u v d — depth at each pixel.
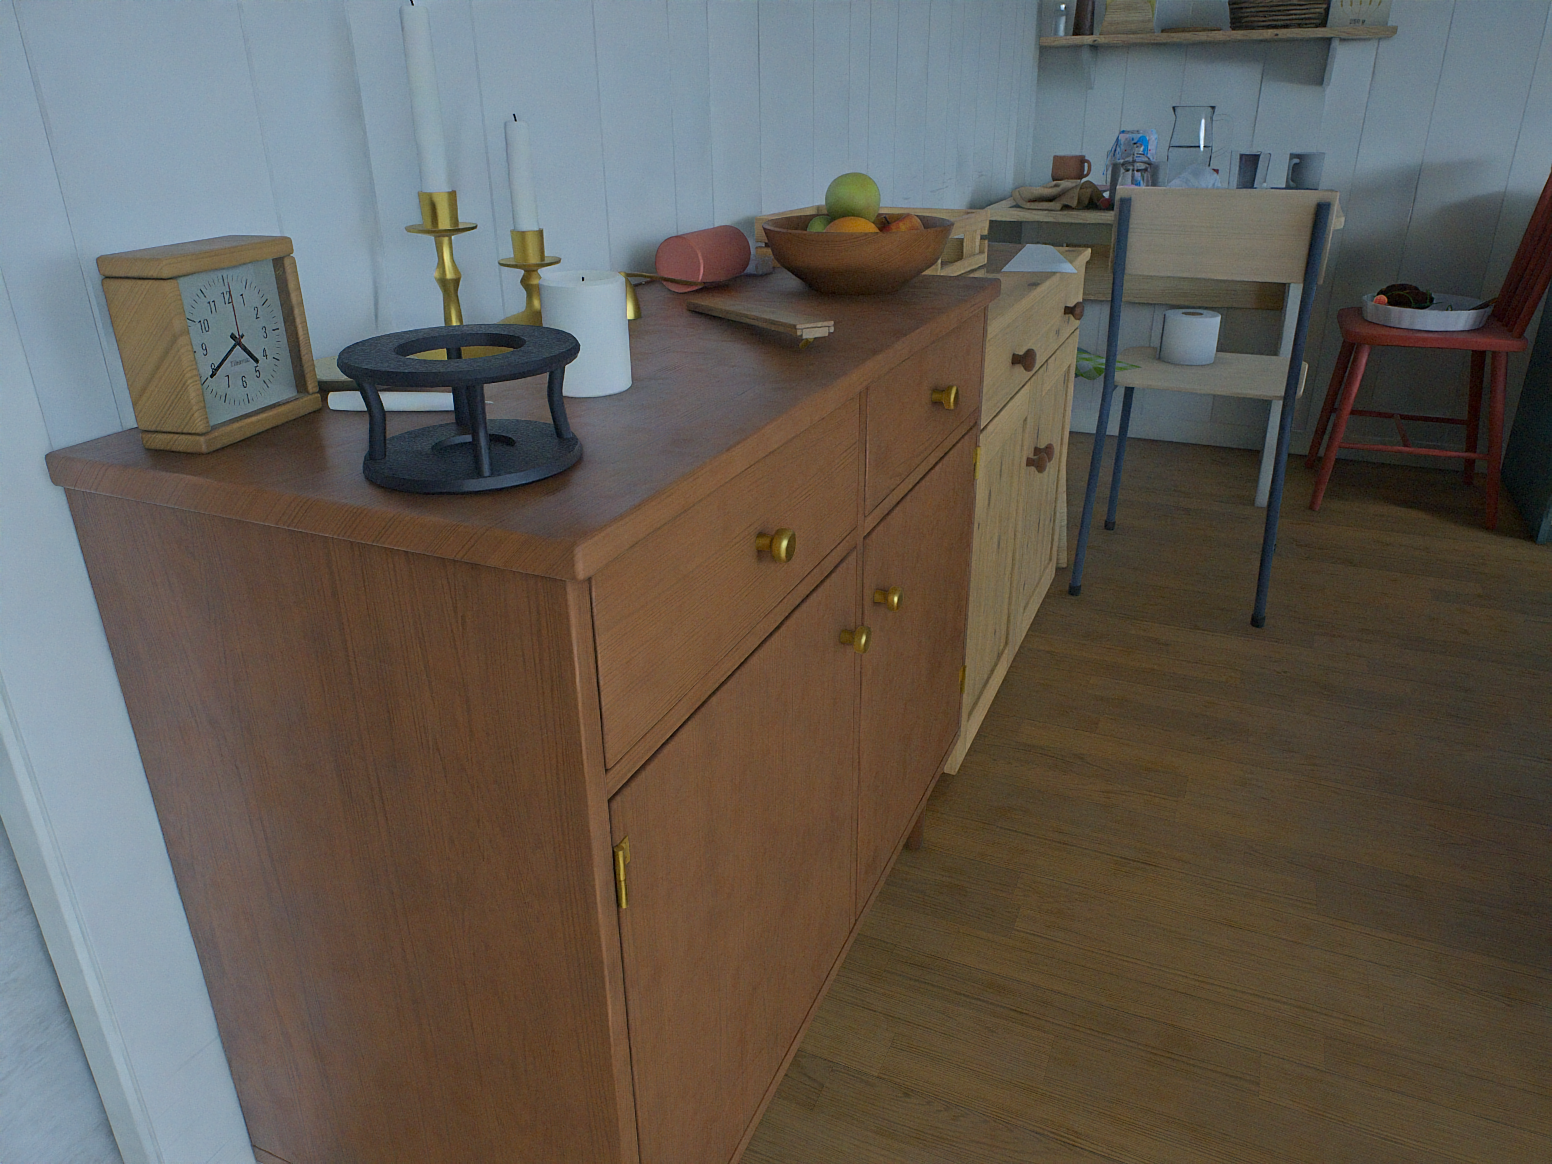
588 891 0.606
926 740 1.299
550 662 0.553
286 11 0.785
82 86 0.661
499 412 0.728
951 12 2.250
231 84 0.753
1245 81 2.882
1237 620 2.165
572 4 1.088
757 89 1.491
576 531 0.524
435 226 0.837
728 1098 0.848
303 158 0.818
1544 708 1.843
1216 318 2.235
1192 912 1.393
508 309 1.068
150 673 0.703
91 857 0.733
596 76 1.147
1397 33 2.713
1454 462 3.003
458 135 0.967
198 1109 0.850
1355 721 1.812
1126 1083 1.153
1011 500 1.669
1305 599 2.252
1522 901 1.405
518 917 0.640
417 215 0.935
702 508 0.651
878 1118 1.117
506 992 0.672
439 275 0.855
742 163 1.483
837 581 0.904
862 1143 1.090
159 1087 0.813
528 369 0.561
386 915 0.694
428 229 0.826
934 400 1.092
